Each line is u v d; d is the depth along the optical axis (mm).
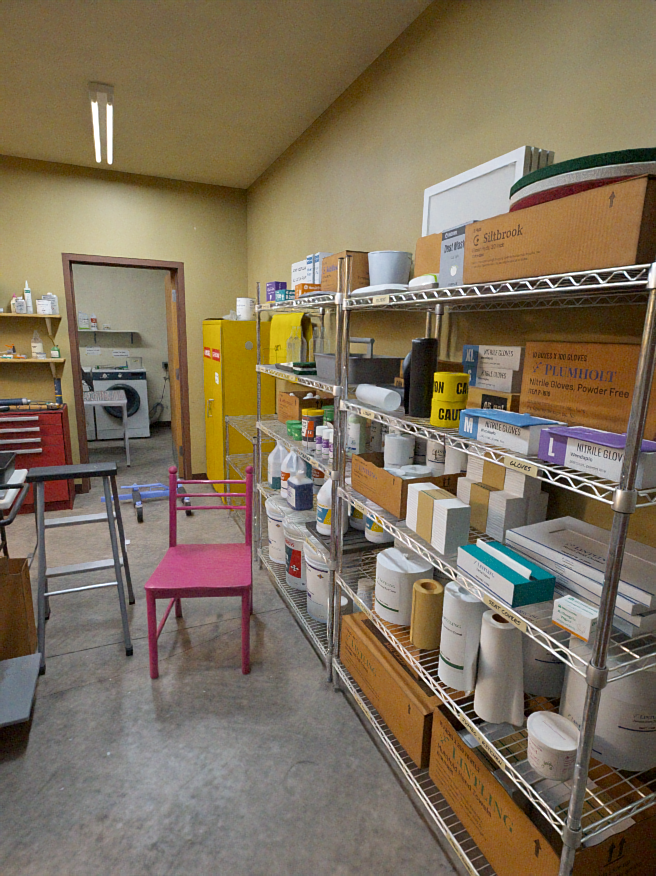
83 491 4745
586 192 893
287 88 2767
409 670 1786
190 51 2425
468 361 1598
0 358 4158
